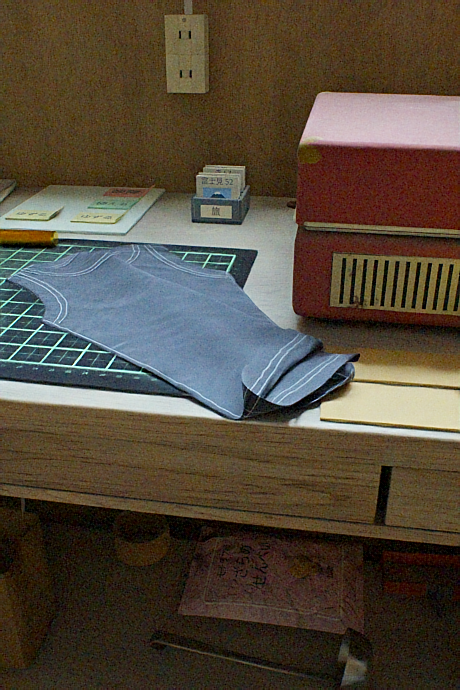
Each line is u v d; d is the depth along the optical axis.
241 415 0.425
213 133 0.906
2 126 0.947
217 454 0.499
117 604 1.025
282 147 0.900
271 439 0.436
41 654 0.943
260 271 0.668
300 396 0.438
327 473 0.491
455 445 0.416
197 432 0.443
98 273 0.639
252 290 0.625
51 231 0.718
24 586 0.893
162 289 0.586
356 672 0.845
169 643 0.934
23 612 0.888
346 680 0.845
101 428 0.454
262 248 0.730
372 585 1.059
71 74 0.900
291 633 0.978
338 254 0.517
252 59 0.856
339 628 0.956
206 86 0.863
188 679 0.910
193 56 0.840
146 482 0.523
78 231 0.774
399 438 0.420
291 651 0.950
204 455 0.502
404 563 1.190
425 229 0.497
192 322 0.532
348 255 0.516
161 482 0.520
